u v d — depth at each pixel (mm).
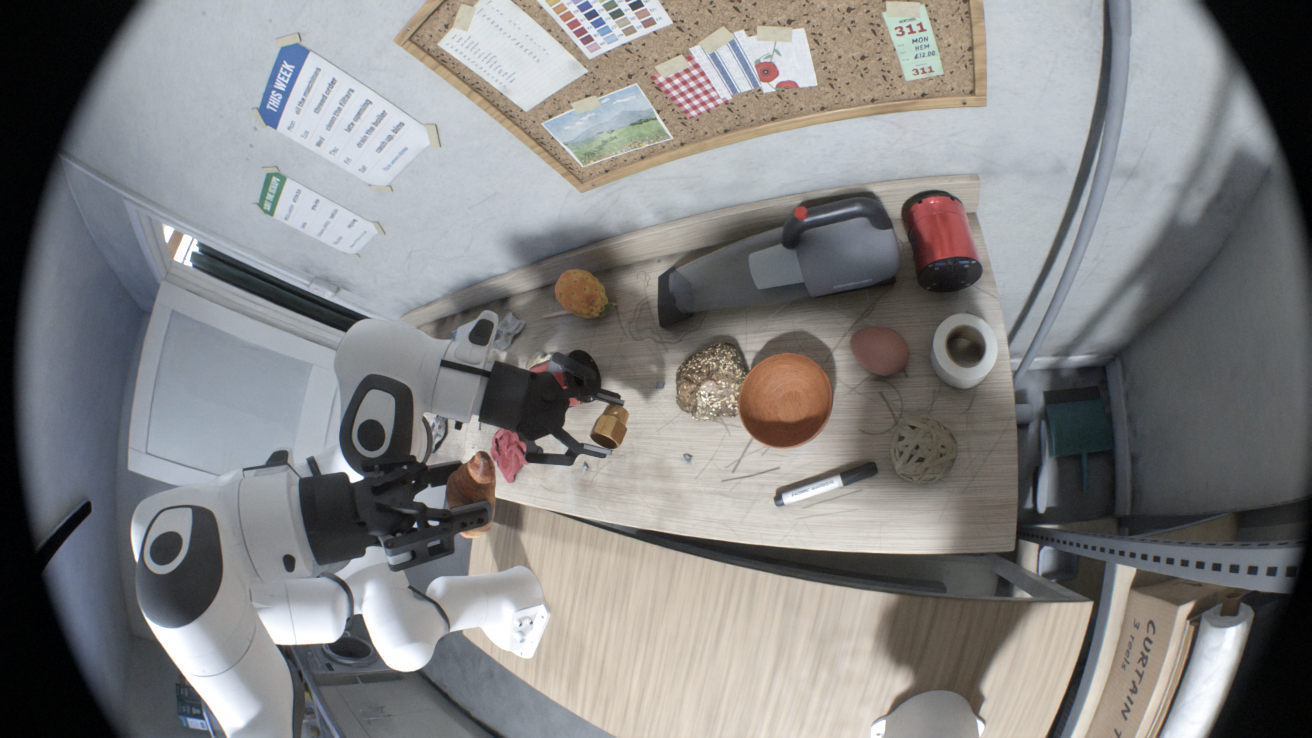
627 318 719
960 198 439
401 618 493
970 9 187
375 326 373
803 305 562
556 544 807
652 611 662
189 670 67
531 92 382
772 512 507
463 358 408
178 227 466
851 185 494
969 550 369
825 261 463
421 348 393
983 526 368
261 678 119
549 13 277
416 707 1587
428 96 376
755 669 546
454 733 1473
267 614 323
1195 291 321
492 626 692
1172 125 131
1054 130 277
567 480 690
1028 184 380
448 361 396
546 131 447
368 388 346
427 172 522
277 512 195
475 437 859
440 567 2157
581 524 788
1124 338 653
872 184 477
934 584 845
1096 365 842
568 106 406
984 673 369
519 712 1589
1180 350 411
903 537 416
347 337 353
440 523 289
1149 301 469
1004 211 449
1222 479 221
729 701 545
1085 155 281
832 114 372
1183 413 402
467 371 405
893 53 275
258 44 187
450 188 567
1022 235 482
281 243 678
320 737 1151
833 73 322
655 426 631
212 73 175
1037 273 560
